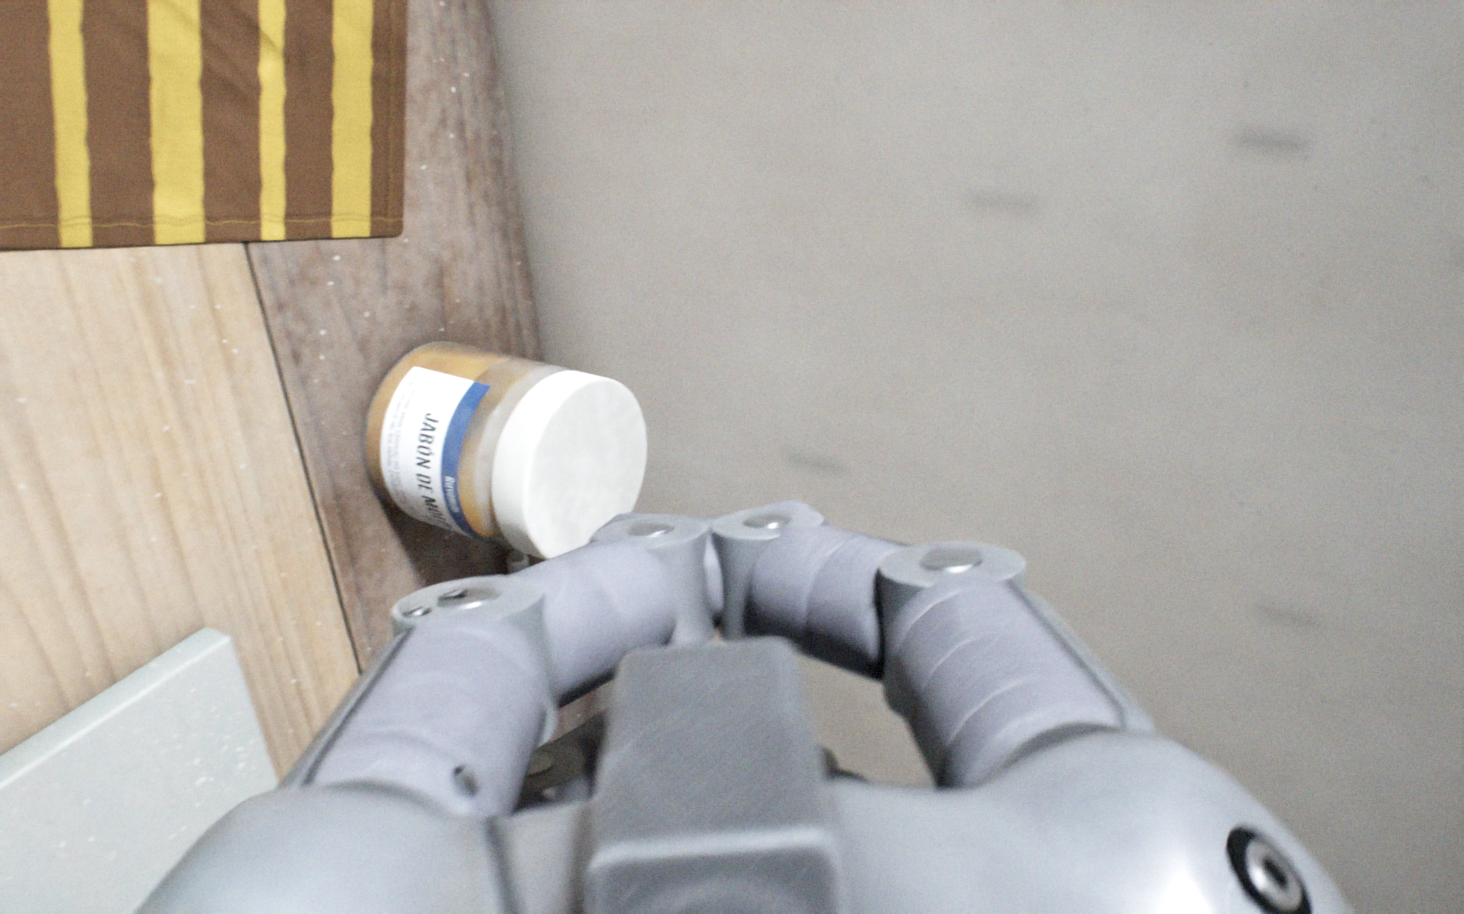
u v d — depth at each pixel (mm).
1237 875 92
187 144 502
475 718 139
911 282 574
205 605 558
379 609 652
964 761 128
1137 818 95
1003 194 531
